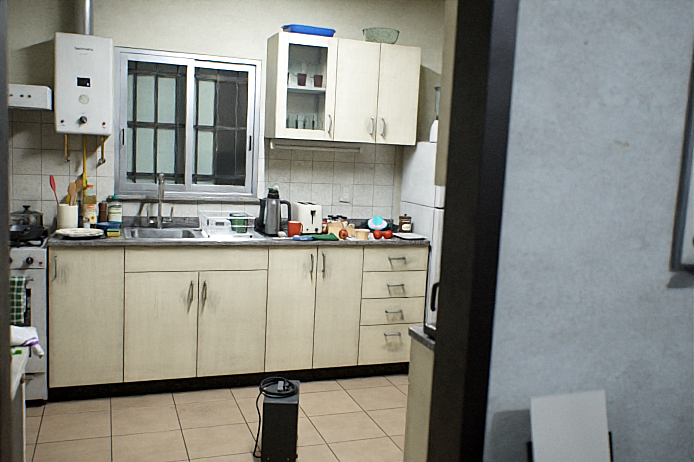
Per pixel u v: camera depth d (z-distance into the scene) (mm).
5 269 1209
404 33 4575
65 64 3666
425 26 4623
